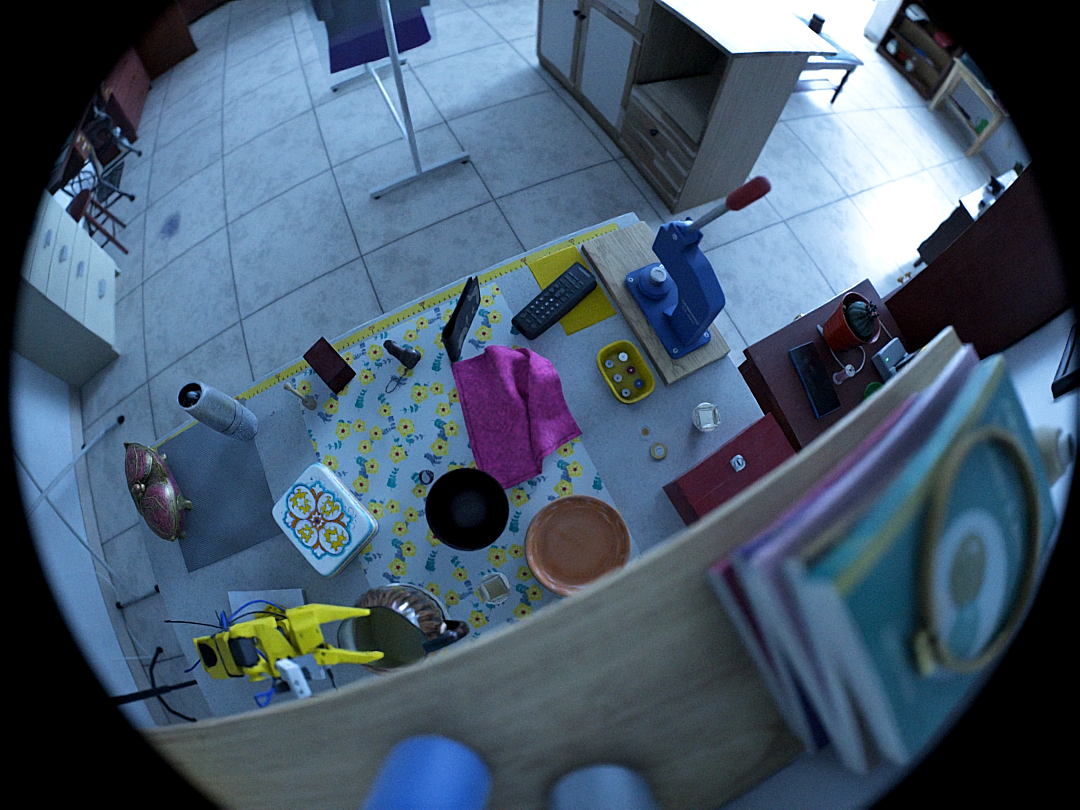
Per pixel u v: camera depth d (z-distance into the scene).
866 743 0.145
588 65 1.817
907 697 0.132
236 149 2.013
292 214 1.866
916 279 0.963
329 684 0.644
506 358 0.792
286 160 1.974
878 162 2.199
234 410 0.682
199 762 0.193
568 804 0.180
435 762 0.186
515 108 2.096
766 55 1.145
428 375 0.821
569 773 0.222
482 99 2.114
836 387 0.935
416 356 0.808
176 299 1.723
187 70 2.368
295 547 0.717
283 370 0.813
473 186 1.924
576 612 0.257
